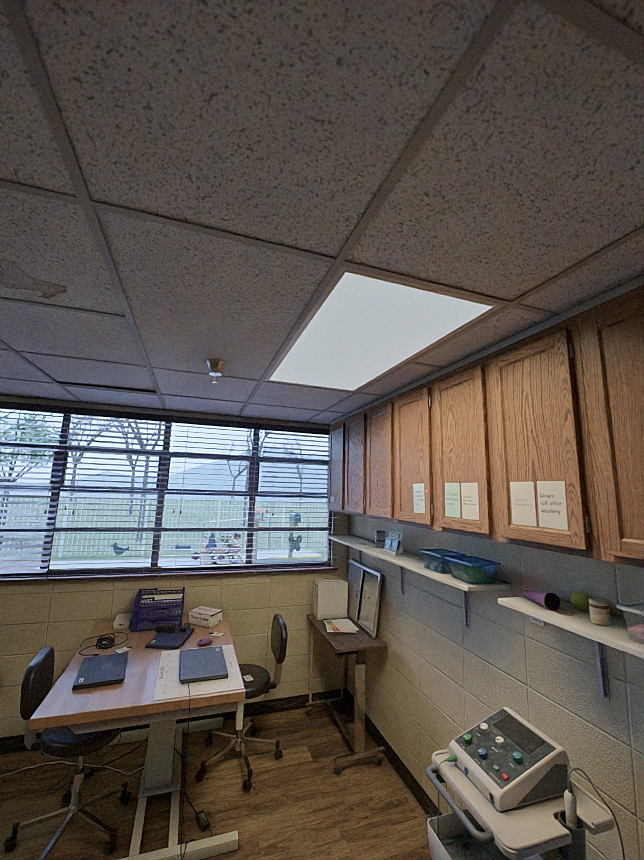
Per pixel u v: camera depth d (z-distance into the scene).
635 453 0.969
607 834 1.214
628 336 1.009
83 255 1.003
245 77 0.552
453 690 1.973
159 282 1.132
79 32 0.499
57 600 2.650
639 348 0.981
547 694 1.467
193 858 1.760
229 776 2.309
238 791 2.195
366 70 0.538
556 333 1.215
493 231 0.866
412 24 0.481
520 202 0.776
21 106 0.602
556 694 1.432
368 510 2.411
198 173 0.729
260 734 2.723
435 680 2.119
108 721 1.663
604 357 1.067
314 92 0.571
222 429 3.194
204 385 2.280
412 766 2.247
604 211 0.790
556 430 1.194
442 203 0.787
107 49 0.519
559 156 0.665
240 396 2.529
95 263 1.039
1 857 1.734
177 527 2.934
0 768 2.287
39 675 1.859
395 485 2.154
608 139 0.628
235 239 0.916
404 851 1.848
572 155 0.662
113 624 2.656
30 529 2.690
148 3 0.467
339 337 1.498
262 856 1.801
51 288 1.182
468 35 0.490
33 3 0.467
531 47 0.501
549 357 1.241
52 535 2.733
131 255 1.001
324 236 0.904
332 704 3.140
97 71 0.548
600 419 1.057
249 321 1.380
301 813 2.057
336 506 2.953
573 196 0.754
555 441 1.194
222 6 0.468
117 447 2.884
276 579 3.176
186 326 1.440
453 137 0.637
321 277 1.078
